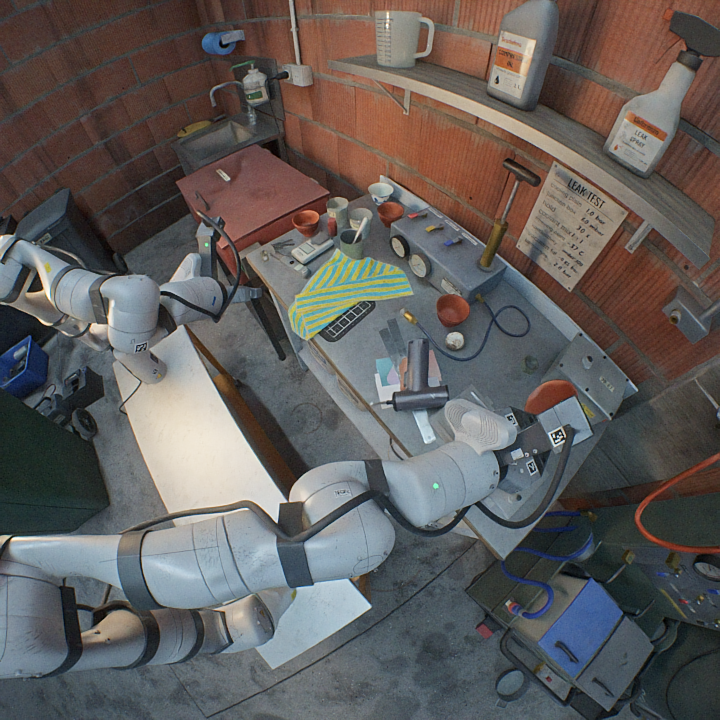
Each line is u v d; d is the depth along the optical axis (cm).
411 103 76.6
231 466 82.8
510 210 76.0
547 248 72.8
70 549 15.2
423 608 116.4
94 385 160.5
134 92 138.4
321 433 157.8
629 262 54.5
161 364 94.2
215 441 86.1
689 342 48.8
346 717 89.1
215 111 189.5
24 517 83.6
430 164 88.8
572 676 46.5
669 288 48.3
